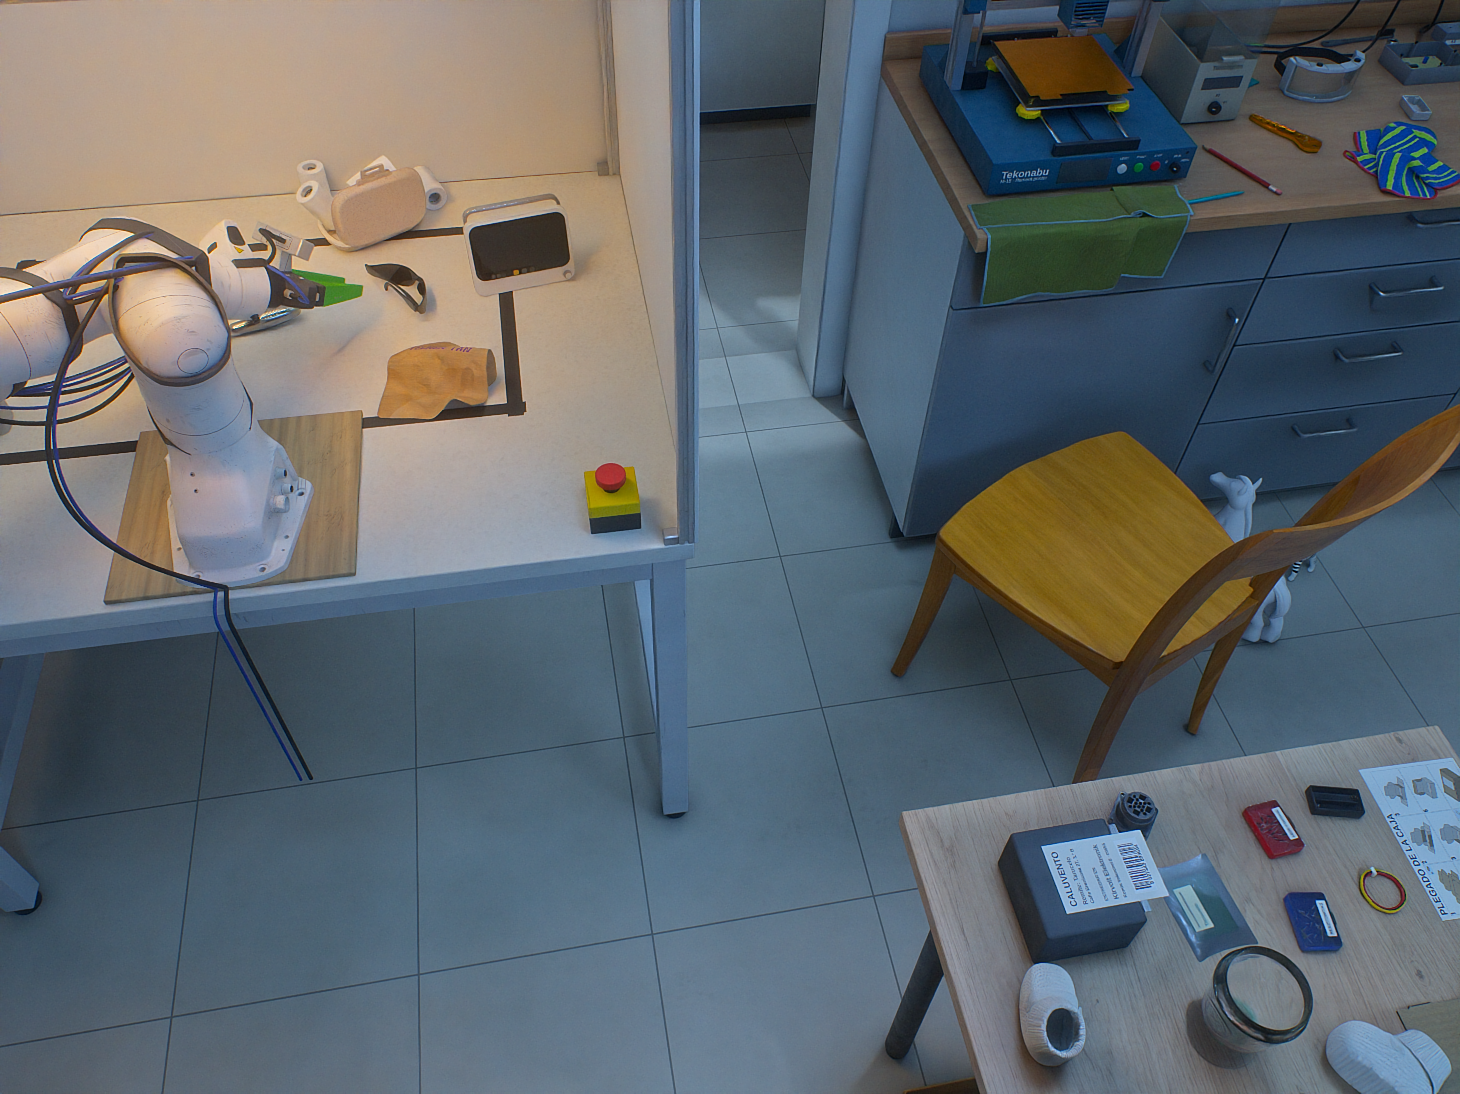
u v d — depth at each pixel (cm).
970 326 206.9
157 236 129.9
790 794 219.2
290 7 179.7
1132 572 198.9
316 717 227.5
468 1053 187.8
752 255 328.2
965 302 202.3
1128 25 227.3
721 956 199.0
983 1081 116.2
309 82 189.1
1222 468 252.7
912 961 199.3
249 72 186.2
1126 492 210.4
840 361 282.6
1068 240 190.0
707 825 214.7
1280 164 203.2
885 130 227.4
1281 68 218.6
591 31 190.7
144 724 225.5
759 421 284.6
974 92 202.9
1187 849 132.9
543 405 170.2
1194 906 128.1
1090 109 200.1
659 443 165.7
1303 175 201.1
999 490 210.2
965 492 242.6
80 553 150.2
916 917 204.3
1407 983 123.5
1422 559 261.0
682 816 215.7
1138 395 229.4
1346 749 142.0
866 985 196.4
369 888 205.3
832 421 285.2
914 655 229.9
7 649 147.6
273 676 233.4
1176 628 171.4
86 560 149.4
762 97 361.6
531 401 170.7
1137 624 191.4
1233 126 211.0
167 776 218.4
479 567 150.3
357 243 188.7
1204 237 201.1
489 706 230.1
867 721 230.0
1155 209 192.7
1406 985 123.4
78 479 158.5
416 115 196.5
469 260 181.3
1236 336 221.6
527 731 226.6
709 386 292.3
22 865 206.4
